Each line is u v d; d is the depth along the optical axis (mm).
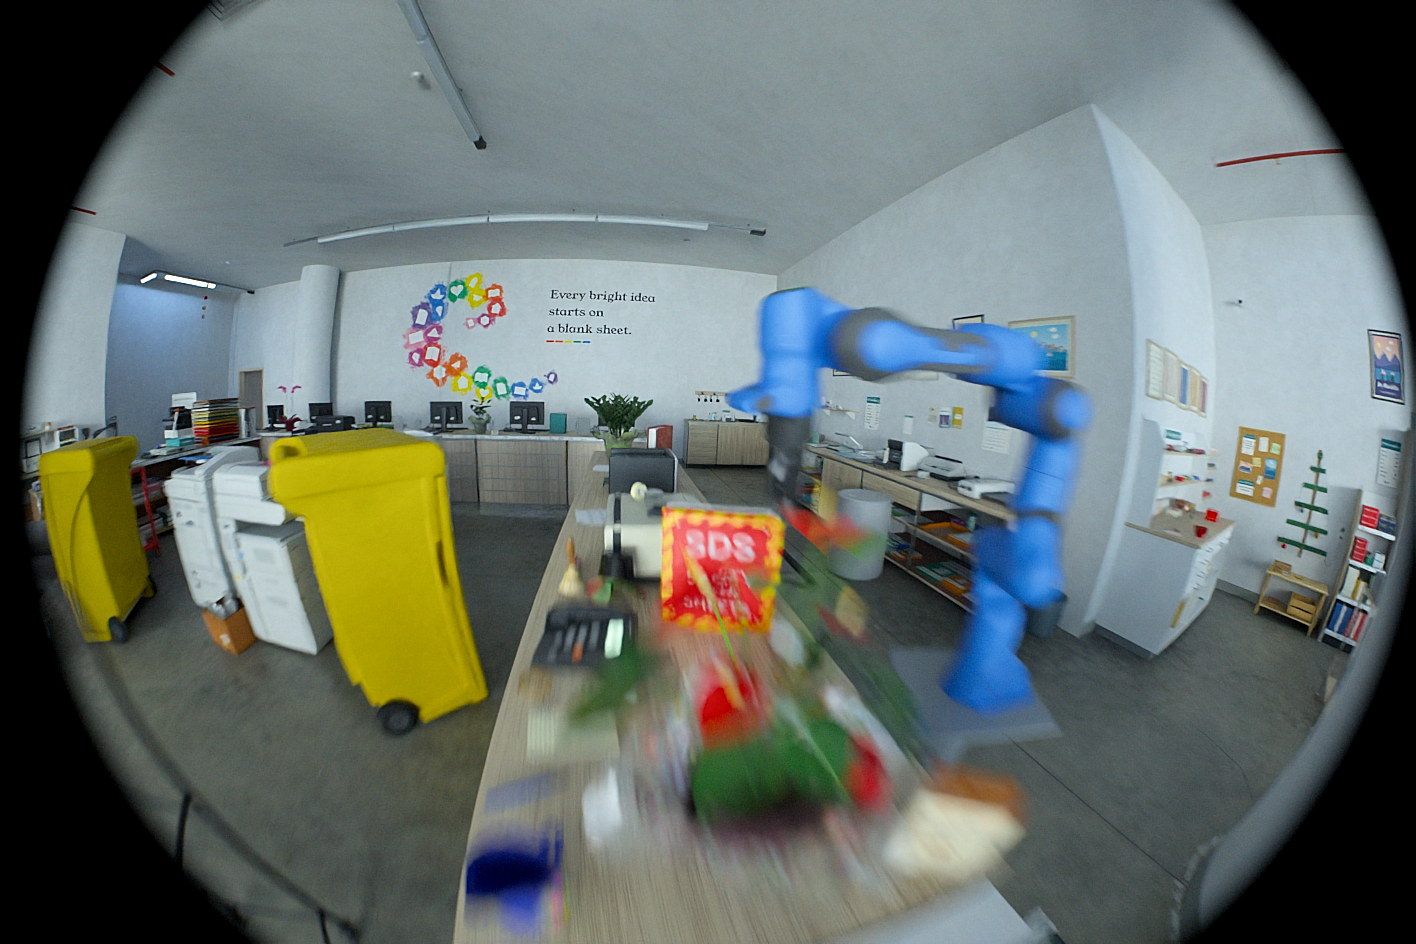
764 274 8254
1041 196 2299
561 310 7503
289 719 952
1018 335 570
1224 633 1516
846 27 1610
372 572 1190
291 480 896
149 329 2599
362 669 1111
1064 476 612
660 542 1141
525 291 7271
